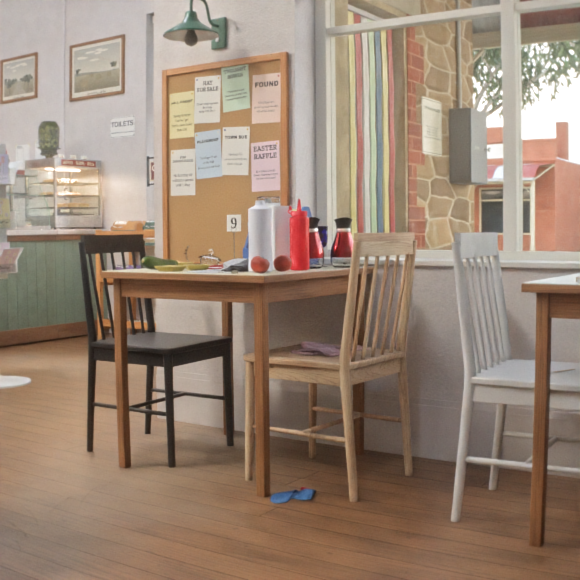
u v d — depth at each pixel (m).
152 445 3.613
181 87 3.944
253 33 3.717
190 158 3.937
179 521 2.648
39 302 7.014
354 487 2.836
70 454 3.450
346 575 2.214
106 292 3.559
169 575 2.214
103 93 7.536
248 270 3.019
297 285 3.034
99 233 7.070
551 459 3.096
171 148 3.998
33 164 7.268
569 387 2.401
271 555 2.362
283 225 3.136
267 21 3.673
